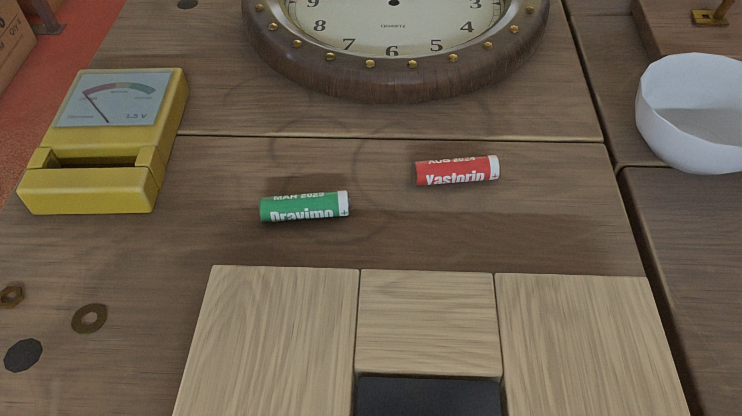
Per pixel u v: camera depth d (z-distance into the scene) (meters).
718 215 0.319
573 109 0.379
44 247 0.314
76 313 0.286
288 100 0.390
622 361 0.233
